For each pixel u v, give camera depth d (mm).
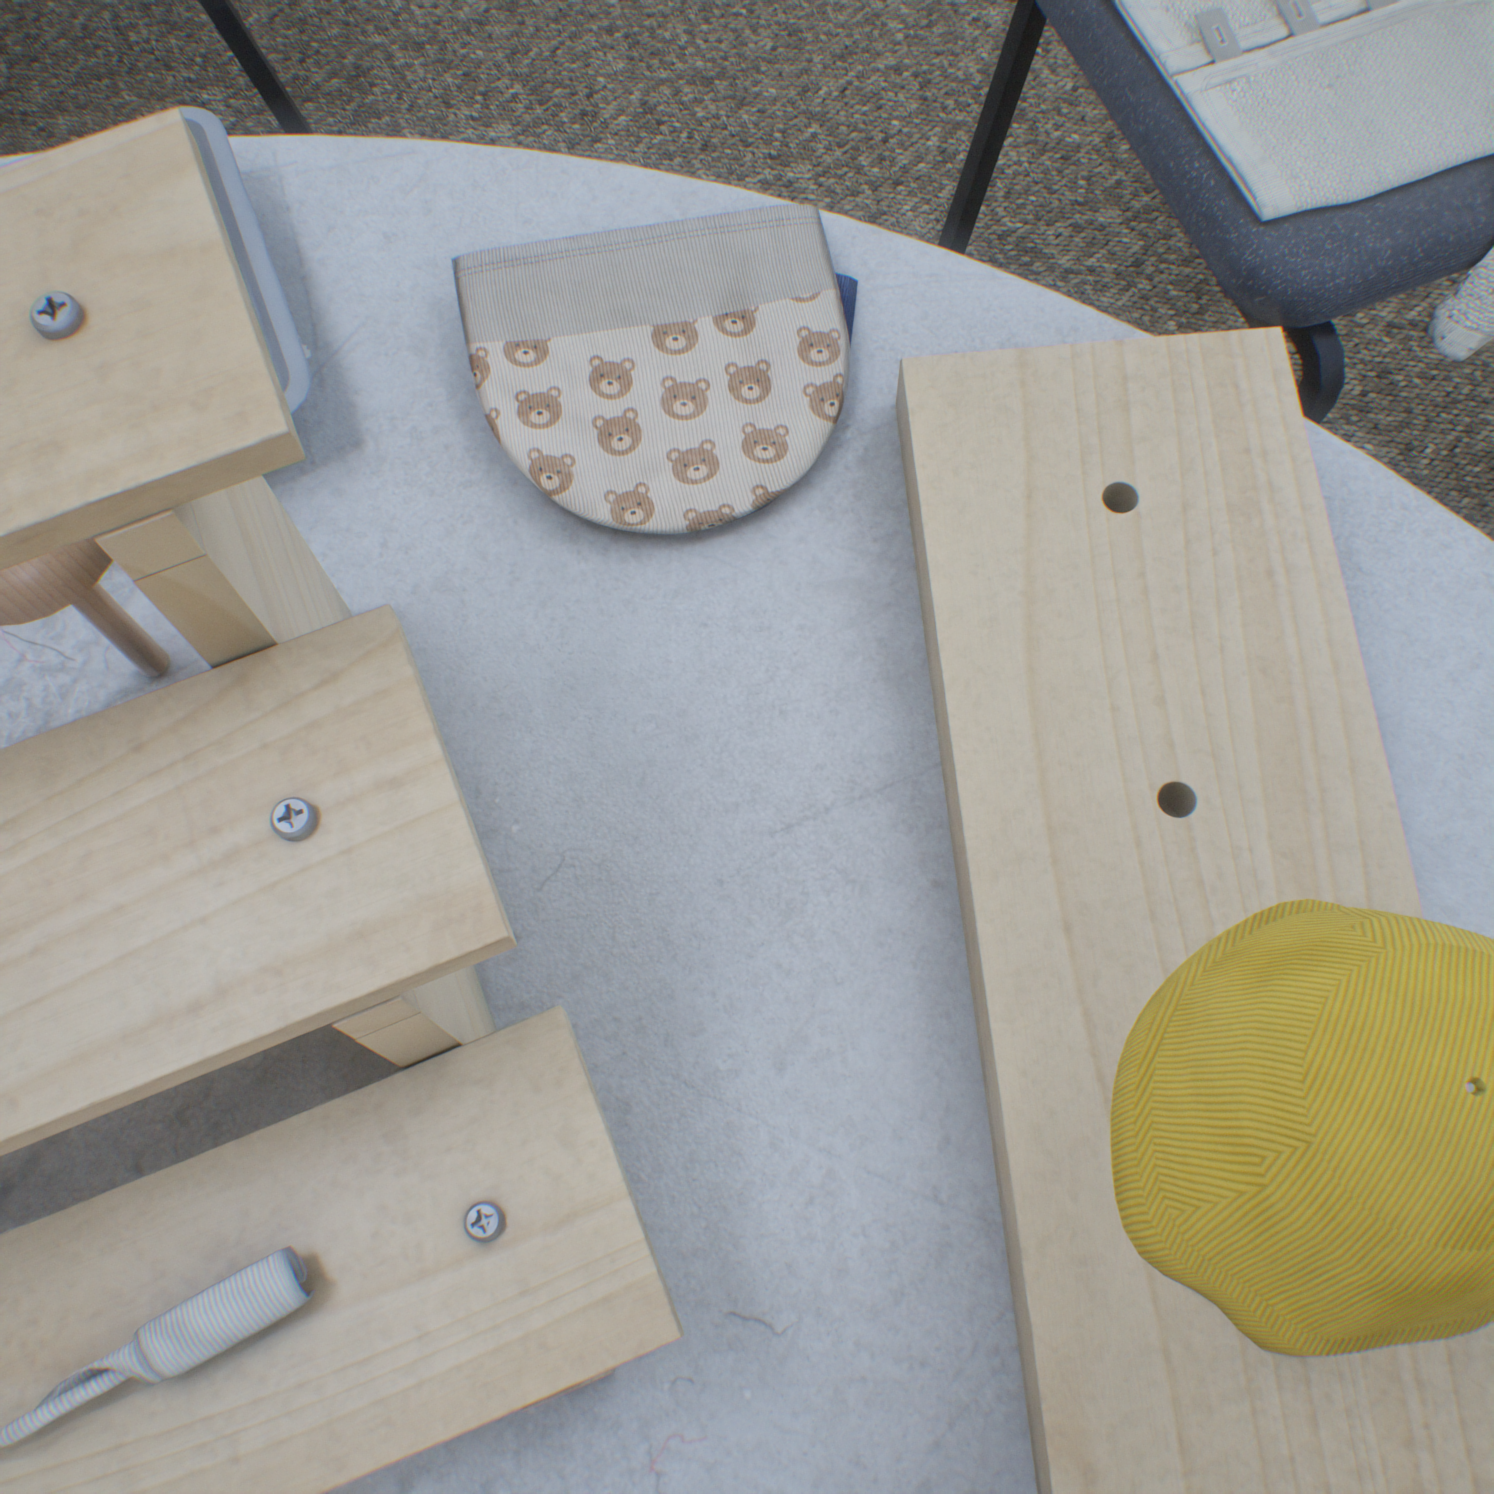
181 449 315
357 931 360
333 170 658
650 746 559
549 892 540
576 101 1614
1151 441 562
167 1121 514
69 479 314
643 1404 479
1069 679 529
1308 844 506
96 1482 391
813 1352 483
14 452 316
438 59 1640
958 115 1594
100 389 321
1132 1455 442
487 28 1654
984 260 1527
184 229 336
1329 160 979
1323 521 549
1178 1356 451
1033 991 491
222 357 323
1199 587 541
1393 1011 320
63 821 372
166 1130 513
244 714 380
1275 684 527
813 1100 511
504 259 612
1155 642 533
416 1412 395
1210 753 518
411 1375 399
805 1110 510
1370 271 967
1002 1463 471
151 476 313
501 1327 402
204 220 337
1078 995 490
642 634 575
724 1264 494
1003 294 626
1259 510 551
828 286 610
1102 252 1527
